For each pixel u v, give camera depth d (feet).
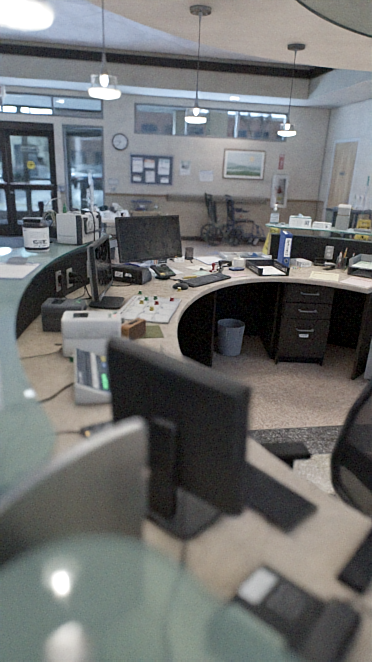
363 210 24.503
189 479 3.186
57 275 8.418
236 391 2.663
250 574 2.978
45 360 6.007
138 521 2.504
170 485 3.225
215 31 9.483
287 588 2.741
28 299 7.179
